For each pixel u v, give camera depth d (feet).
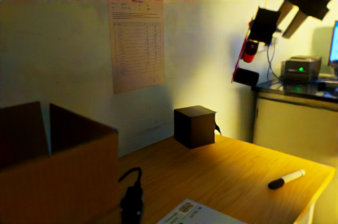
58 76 2.201
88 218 1.106
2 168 1.493
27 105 1.544
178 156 2.730
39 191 0.908
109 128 1.187
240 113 4.545
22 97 2.034
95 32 2.361
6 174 0.813
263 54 4.736
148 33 2.788
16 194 0.853
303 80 5.022
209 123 2.931
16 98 2.006
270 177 2.327
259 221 1.801
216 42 3.670
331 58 4.987
